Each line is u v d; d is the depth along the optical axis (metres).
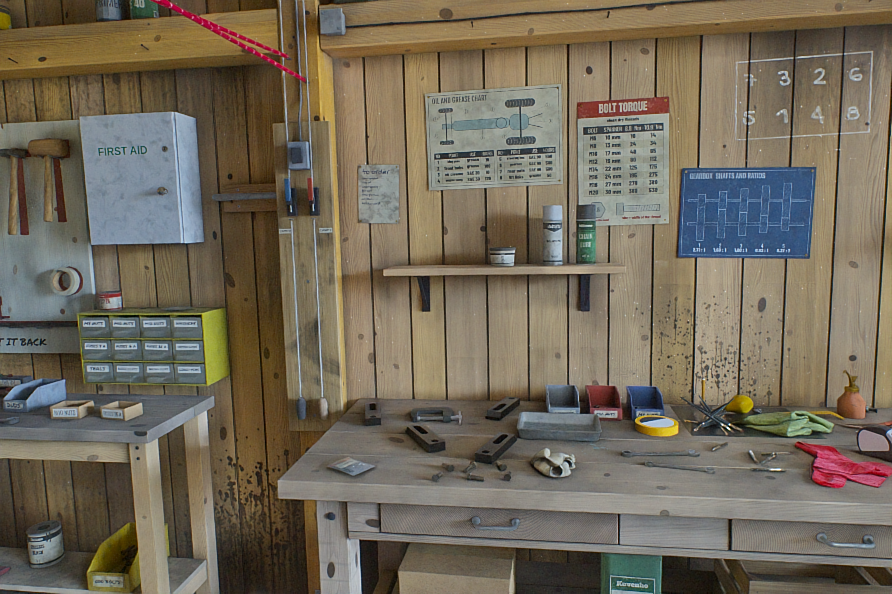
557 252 2.003
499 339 2.181
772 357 2.057
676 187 2.037
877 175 1.945
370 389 2.273
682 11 1.844
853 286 1.994
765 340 2.054
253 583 2.442
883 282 1.979
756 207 2.003
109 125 2.134
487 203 2.130
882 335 1.999
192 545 2.459
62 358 2.443
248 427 2.364
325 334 2.100
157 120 2.107
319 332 2.076
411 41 1.969
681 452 1.655
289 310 2.109
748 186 1.999
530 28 1.911
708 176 2.014
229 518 2.420
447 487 1.484
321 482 1.530
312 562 2.235
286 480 1.544
